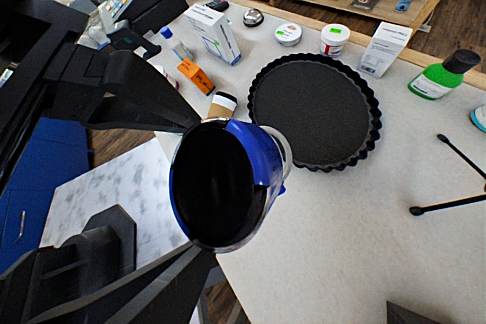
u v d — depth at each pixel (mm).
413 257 199
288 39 473
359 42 426
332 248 230
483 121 241
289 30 494
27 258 244
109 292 50
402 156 266
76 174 1219
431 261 192
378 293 191
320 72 408
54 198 475
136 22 714
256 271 239
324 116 343
